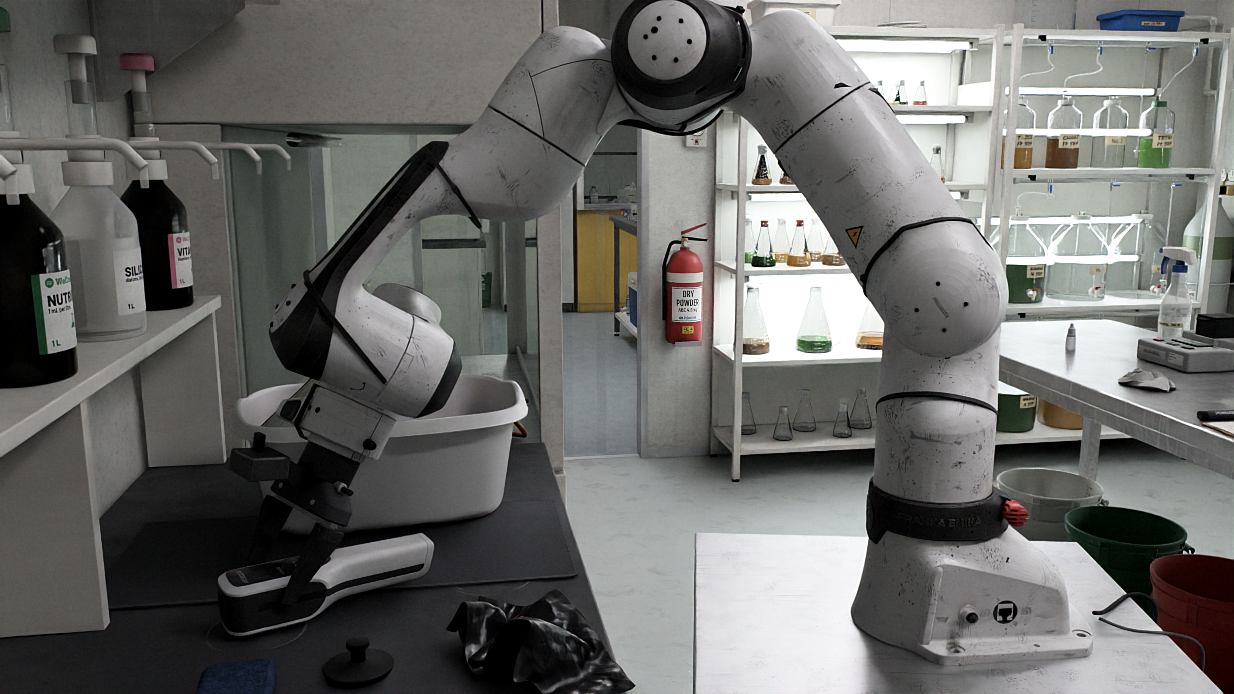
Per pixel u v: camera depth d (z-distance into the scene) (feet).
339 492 3.404
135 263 3.913
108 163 3.850
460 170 3.073
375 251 3.086
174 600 3.604
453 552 4.032
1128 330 9.413
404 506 4.182
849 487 13.903
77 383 3.172
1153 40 14.229
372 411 3.429
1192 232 15.006
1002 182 13.900
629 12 2.874
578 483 14.078
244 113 5.152
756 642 3.170
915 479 3.079
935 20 14.718
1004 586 3.086
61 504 3.299
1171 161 15.762
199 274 5.262
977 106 13.688
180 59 5.055
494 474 4.326
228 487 4.845
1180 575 7.753
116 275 3.836
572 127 3.093
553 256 5.550
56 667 3.159
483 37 5.275
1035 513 9.109
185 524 4.336
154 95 5.066
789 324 15.167
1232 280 15.152
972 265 2.727
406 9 5.187
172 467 5.151
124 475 4.853
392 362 3.153
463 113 5.330
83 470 3.290
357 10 5.149
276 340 3.092
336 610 3.549
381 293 3.513
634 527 12.435
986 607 3.094
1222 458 6.104
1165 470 14.629
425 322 3.303
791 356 14.167
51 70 4.120
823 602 3.450
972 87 14.437
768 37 3.001
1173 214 15.939
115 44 4.575
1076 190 15.531
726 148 14.508
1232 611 6.928
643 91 2.897
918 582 3.087
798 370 15.329
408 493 4.170
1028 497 9.099
